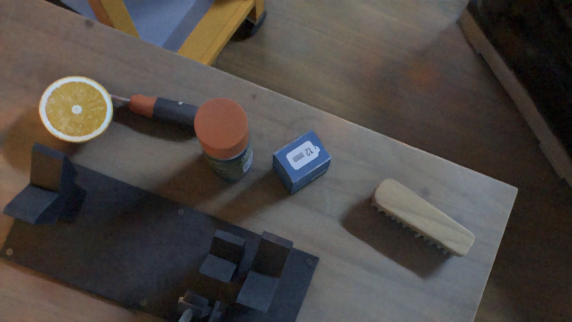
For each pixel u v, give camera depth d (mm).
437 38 1826
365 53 1803
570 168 1729
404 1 1831
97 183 801
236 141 661
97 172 803
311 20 1801
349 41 1803
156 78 829
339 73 1789
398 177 841
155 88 828
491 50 1746
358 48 1803
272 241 687
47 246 787
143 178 813
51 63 820
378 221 832
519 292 1759
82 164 808
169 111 799
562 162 1748
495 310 1747
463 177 849
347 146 840
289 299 804
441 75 1814
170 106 800
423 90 1804
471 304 829
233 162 720
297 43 1789
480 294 832
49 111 770
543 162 1809
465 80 1818
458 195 845
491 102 1817
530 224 1785
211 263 698
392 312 819
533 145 1813
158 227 801
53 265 785
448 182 846
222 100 665
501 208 848
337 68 1790
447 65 1819
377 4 1823
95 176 802
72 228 792
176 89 830
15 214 667
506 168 1798
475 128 1804
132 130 819
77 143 778
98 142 813
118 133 817
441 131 1795
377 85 1794
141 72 829
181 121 802
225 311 790
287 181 779
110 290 787
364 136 844
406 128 1787
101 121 780
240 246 698
